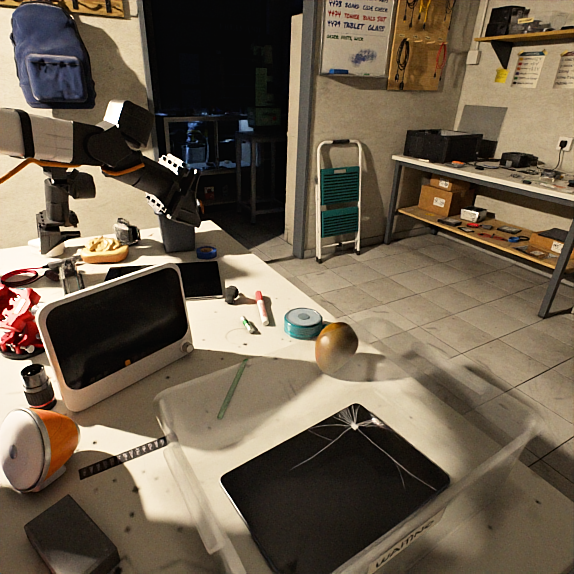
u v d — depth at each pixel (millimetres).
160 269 673
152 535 456
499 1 2942
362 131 3016
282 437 587
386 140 3161
